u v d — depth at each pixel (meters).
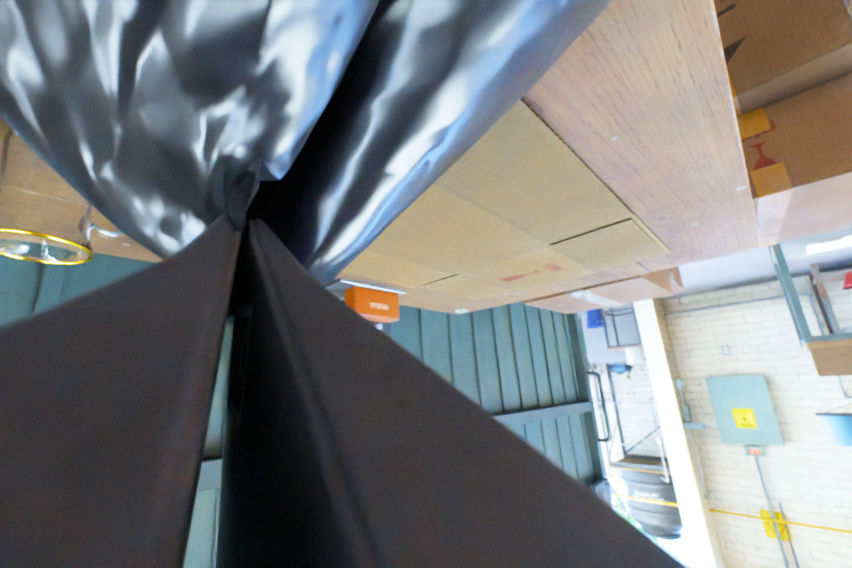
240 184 0.058
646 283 0.891
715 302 4.406
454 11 0.063
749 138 0.740
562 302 1.060
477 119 0.074
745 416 3.970
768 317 4.055
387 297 0.671
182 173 0.060
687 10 0.191
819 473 3.628
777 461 3.847
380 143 0.068
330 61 0.054
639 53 0.215
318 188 0.070
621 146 0.300
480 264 0.553
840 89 0.663
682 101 0.254
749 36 0.705
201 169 0.059
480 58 0.067
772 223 0.838
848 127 0.649
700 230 0.482
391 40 0.065
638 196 0.384
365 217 0.073
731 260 3.253
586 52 0.213
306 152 0.071
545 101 0.248
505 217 0.401
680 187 0.370
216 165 0.056
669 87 0.241
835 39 0.616
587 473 1.858
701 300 4.511
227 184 0.059
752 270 3.603
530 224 0.422
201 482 0.656
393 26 0.064
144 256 0.483
